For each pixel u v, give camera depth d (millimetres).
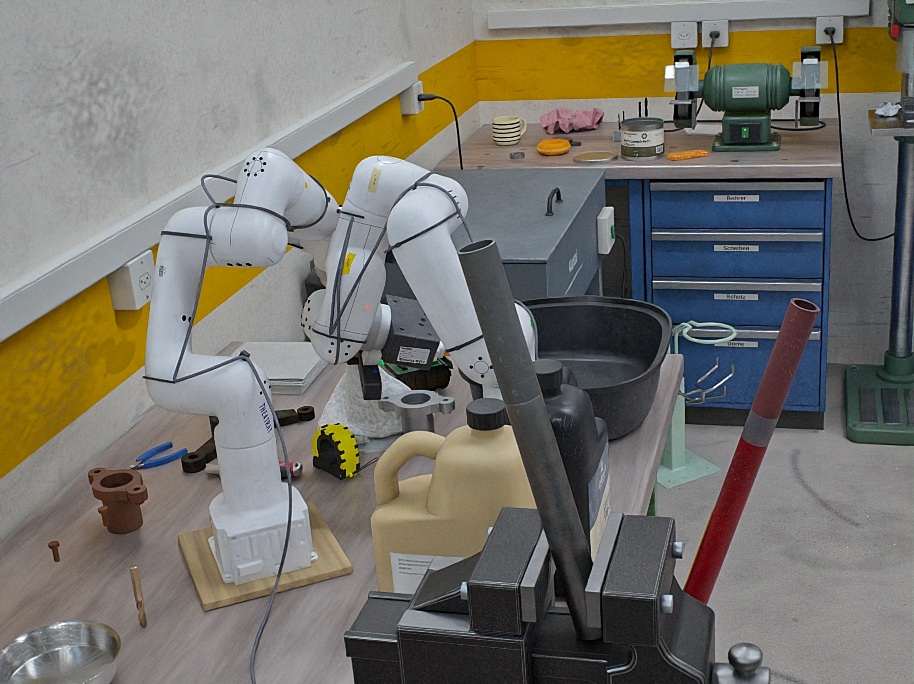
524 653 1121
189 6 2380
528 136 4201
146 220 2171
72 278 1958
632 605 1066
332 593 1650
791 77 3752
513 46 4323
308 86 2948
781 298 3788
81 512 1915
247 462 1654
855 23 4008
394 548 1469
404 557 1469
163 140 2300
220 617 1615
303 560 1685
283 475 1965
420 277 1637
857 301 4333
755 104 3748
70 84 2007
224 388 1622
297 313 2922
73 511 1920
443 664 1148
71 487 1997
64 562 1776
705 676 1097
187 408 1656
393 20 3521
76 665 1517
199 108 2431
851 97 4094
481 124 4454
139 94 2214
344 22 3159
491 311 1059
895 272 4026
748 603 3087
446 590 1165
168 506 1913
